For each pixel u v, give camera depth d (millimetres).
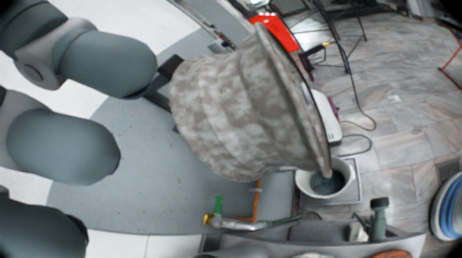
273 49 122
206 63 226
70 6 130
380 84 1051
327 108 750
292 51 2362
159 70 221
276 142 178
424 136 594
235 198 469
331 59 1663
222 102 200
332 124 791
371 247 135
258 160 238
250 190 533
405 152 674
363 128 993
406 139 706
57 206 129
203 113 201
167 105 360
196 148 216
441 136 466
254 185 579
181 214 305
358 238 396
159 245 224
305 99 257
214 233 343
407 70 848
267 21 1817
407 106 783
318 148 135
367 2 1459
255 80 153
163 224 262
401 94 856
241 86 181
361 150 931
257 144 206
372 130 939
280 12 4358
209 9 1163
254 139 201
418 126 659
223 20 1305
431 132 552
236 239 323
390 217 504
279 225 574
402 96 843
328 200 872
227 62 207
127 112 283
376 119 958
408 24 811
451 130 391
